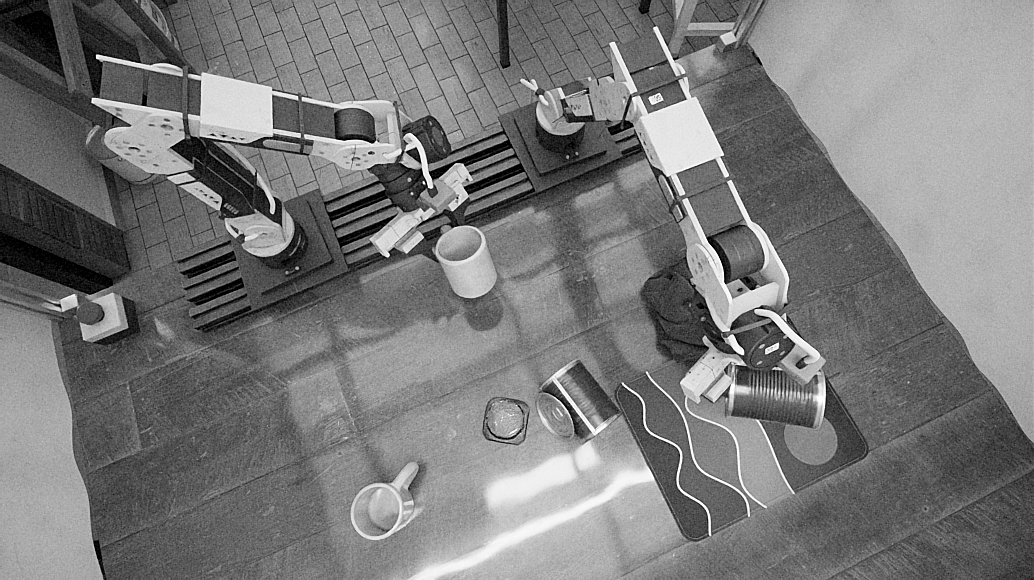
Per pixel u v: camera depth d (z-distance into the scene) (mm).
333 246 1005
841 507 889
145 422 964
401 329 1001
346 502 914
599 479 913
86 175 1863
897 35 847
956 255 906
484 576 874
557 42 2163
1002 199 803
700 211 583
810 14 979
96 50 1993
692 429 931
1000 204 808
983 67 745
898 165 938
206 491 926
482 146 1066
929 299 1807
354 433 947
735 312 582
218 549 898
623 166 1089
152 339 1009
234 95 625
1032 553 861
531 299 1011
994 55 727
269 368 986
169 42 1948
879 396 941
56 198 1682
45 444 902
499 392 961
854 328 977
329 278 986
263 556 893
